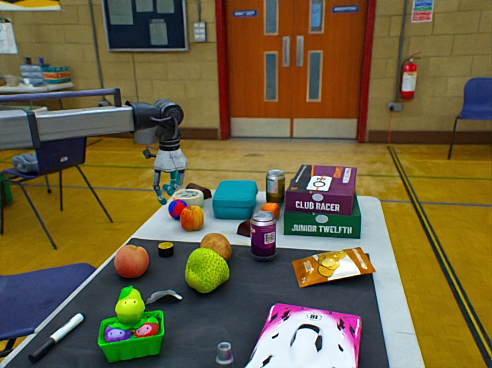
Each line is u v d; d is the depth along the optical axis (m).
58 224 3.367
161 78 5.883
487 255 2.771
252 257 1.194
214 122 5.931
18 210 3.663
